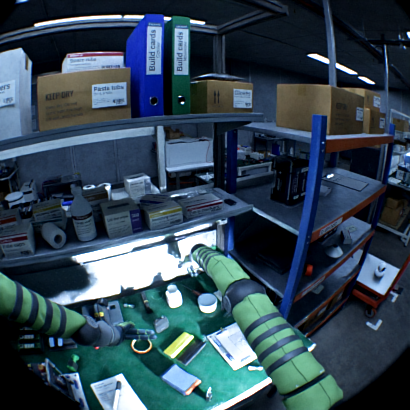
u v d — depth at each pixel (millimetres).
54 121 509
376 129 1115
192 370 669
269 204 1100
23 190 3514
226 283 547
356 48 3131
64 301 890
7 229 547
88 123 566
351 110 892
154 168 5589
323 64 5223
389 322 1361
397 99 5968
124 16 2277
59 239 629
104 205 750
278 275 1111
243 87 777
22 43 2159
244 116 769
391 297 1652
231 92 754
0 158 718
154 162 5548
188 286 1159
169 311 981
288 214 993
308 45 3687
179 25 571
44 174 4209
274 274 1121
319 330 1538
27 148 788
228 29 866
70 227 753
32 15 1494
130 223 731
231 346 767
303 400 228
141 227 757
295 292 938
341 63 4641
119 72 573
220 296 1079
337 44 3211
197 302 1046
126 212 714
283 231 1533
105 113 586
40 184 4202
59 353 621
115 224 701
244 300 473
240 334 827
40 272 800
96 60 554
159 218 772
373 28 2009
